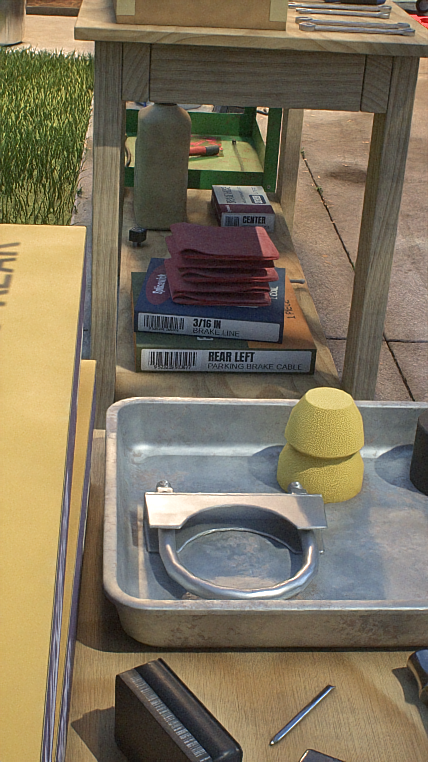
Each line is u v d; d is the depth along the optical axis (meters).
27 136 3.849
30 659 0.294
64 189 3.385
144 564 0.601
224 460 0.701
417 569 0.610
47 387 0.429
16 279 0.523
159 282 2.003
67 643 0.424
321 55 1.555
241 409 0.704
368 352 1.768
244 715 0.510
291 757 0.488
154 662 0.478
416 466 0.681
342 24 1.596
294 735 0.500
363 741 0.499
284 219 2.625
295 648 0.553
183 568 0.577
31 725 0.273
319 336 2.051
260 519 0.641
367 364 1.777
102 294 1.699
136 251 2.382
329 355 1.982
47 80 4.572
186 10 1.508
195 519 0.638
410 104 1.593
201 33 1.485
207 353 1.875
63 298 0.506
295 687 0.528
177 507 0.618
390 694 0.527
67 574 0.461
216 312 1.899
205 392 1.830
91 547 0.618
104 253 1.670
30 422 0.405
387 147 1.620
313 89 1.576
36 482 0.370
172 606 0.521
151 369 1.879
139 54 1.542
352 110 1.593
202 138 3.452
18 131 3.928
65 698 0.421
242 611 0.524
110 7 1.626
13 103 4.198
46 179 3.443
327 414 0.649
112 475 0.619
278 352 1.886
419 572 0.608
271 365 1.895
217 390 1.839
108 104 1.570
